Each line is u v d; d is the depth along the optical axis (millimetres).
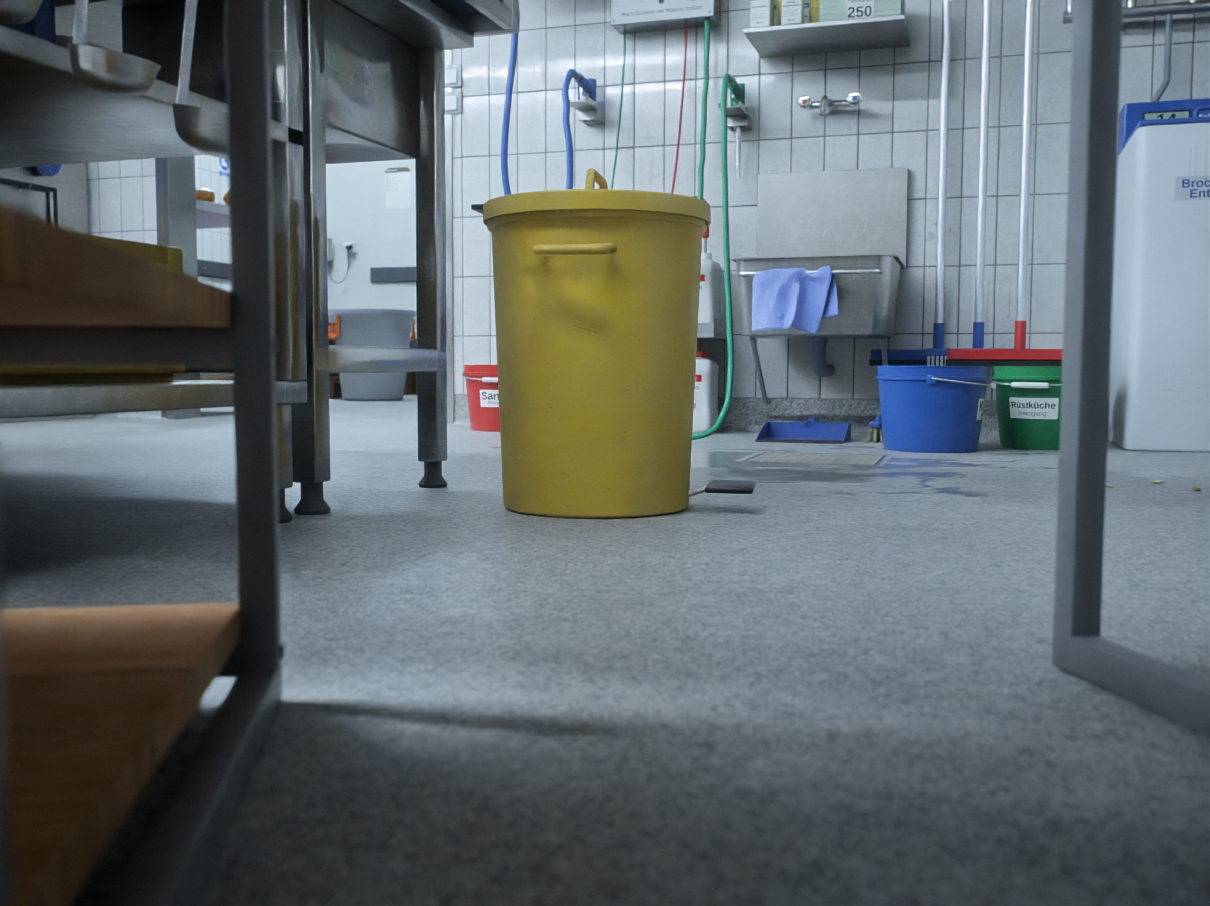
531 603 1013
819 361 3362
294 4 1489
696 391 3548
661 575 1151
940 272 3425
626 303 1542
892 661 818
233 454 2685
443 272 1958
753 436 3449
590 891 458
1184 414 2870
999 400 3021
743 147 3643
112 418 4454
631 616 962
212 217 4854
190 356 673
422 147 1924
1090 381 769
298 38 1500
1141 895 455
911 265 3509
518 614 968
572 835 512
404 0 1677
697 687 750
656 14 3588
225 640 638
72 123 1361
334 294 8495
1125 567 1206
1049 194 3375
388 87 1820
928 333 3510
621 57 3745
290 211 1494
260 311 677
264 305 677
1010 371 2958
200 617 661
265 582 690
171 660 565
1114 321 3239
